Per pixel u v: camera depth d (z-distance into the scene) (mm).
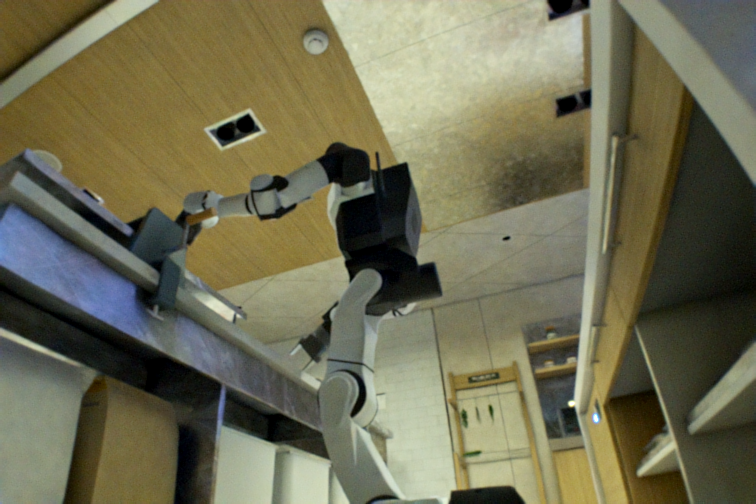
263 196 1361
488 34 2180
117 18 1986
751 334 906
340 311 1326
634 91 633
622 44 595
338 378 1198
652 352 989
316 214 3364
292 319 5078
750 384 584
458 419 4186
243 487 1487
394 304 1360
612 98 676
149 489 1119
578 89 2446
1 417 840
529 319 4383
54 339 1203
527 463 3788
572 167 2980
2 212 836
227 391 1871
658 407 1552
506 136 2755
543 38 2188
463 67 2347
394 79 2410
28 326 1138
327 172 1383
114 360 1383
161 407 1298
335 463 1135
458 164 2957
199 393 1405
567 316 4224
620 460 1548
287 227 3489
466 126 2689
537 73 2368
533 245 3939
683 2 399
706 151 590
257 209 1382
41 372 970
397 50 2267
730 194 667
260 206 1376
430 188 3149
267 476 1630
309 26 2144
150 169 2933
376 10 2079
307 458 1935
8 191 825
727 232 756
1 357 898
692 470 846
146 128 2644
